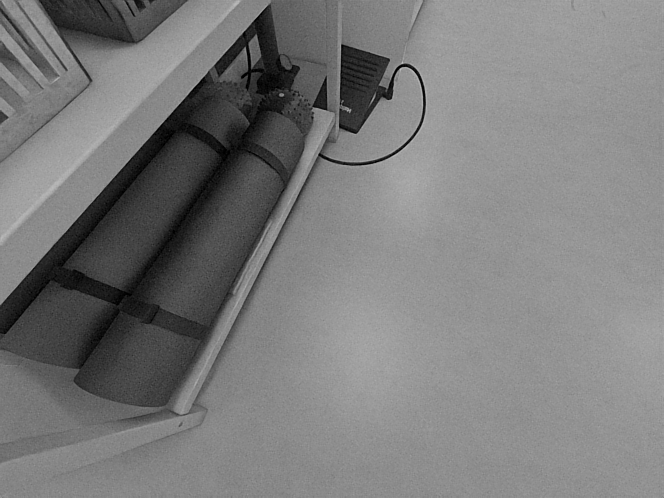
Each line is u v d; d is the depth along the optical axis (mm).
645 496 524
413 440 562
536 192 834
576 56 1136
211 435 566
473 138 933
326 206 812
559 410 586
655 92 1037
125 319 414
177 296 435
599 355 633
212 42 292
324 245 756
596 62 1118
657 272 722
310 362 627
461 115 982
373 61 922
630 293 697
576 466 544
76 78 233
